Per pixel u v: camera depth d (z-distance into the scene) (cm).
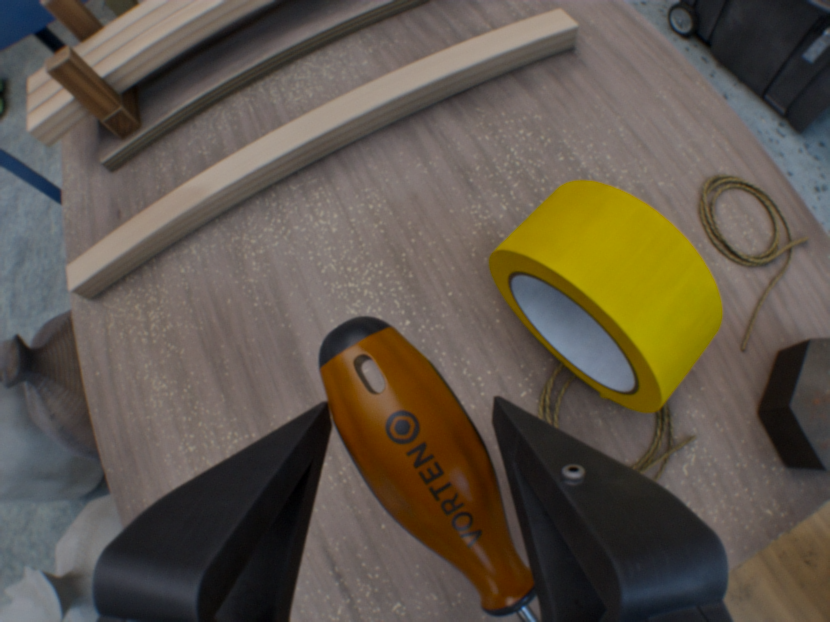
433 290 28.9
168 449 28.5
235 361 29.5
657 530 6.4
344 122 30.6
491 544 11.3
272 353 29.3
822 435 18.7
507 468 11.9
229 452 27.9
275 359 29.1
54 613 48.3
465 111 32.3
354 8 35.0
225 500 7.8
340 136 31.6
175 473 28.0
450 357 27.6
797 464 20.9
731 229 27.0
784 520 21.5
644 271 16.3
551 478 8.5
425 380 11.9
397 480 11.0
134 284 32.5
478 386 26.9
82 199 36.4
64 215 36.3
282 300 30.2
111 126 33.1
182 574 5.8
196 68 36.0
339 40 36.4
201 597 5.7
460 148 31.4
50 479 83.9
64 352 70.7
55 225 134.1
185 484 8.2
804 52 91.8
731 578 30.6
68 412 68.8
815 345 20.2
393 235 30.3
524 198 29.7
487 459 11.9
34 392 67.5
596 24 33.3
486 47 30.7
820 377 19.3
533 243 18.5
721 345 25.2
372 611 24.0
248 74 35.4
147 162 36.0
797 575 29.7
